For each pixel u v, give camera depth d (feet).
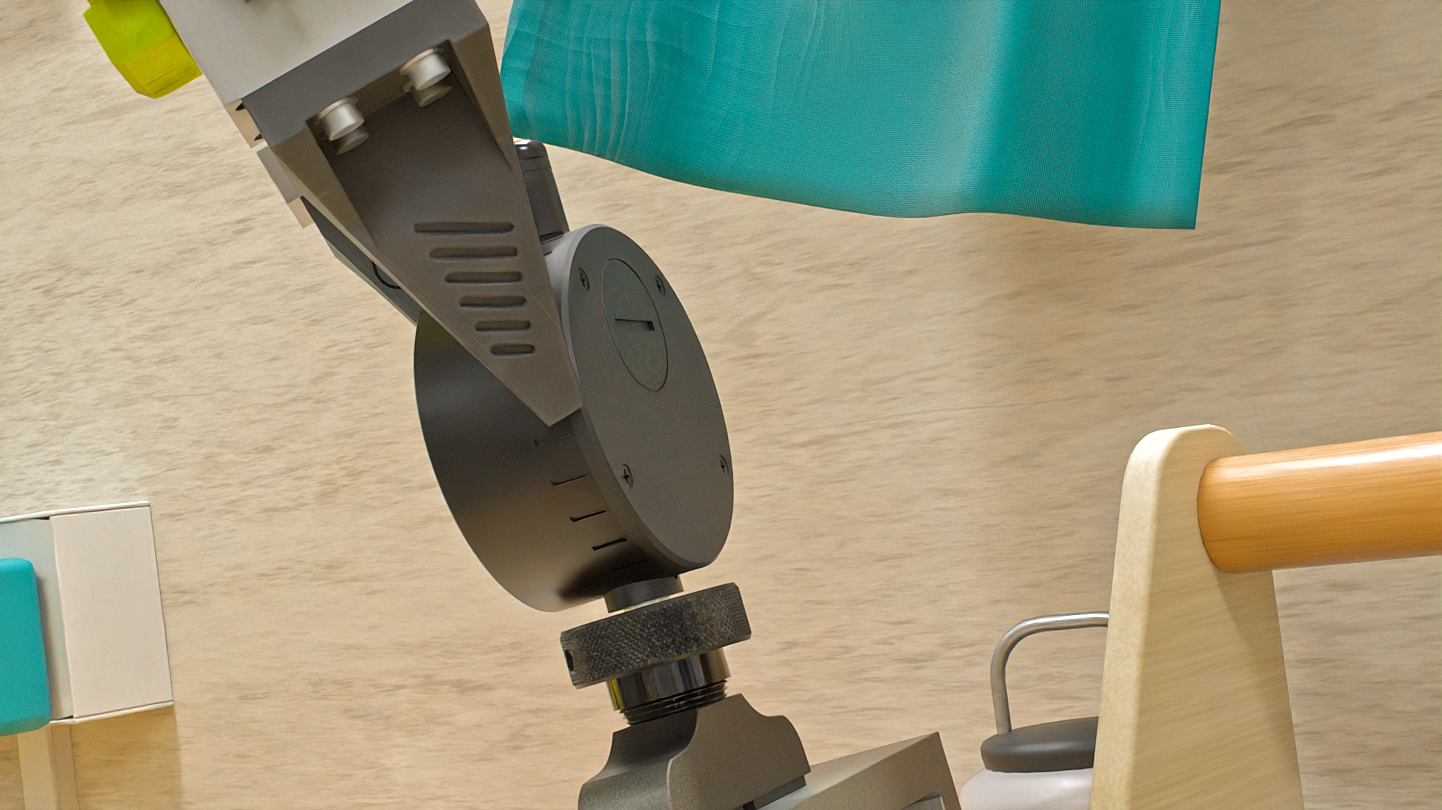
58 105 3.116
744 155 2.130
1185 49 1.878
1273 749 1.726
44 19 3.124
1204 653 1.660
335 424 2.843
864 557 2.406
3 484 3.225
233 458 2.952
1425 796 2.074
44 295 3.153
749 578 2.493
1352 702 2.109
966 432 2.328
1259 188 2.136
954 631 2.348
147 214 3.023
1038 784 1.835
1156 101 1.897
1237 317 2.154
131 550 3.016
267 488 2.919
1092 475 2.249
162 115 2.997
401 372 2.775
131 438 3.064
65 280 3.126
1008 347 2.296
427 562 2.766
